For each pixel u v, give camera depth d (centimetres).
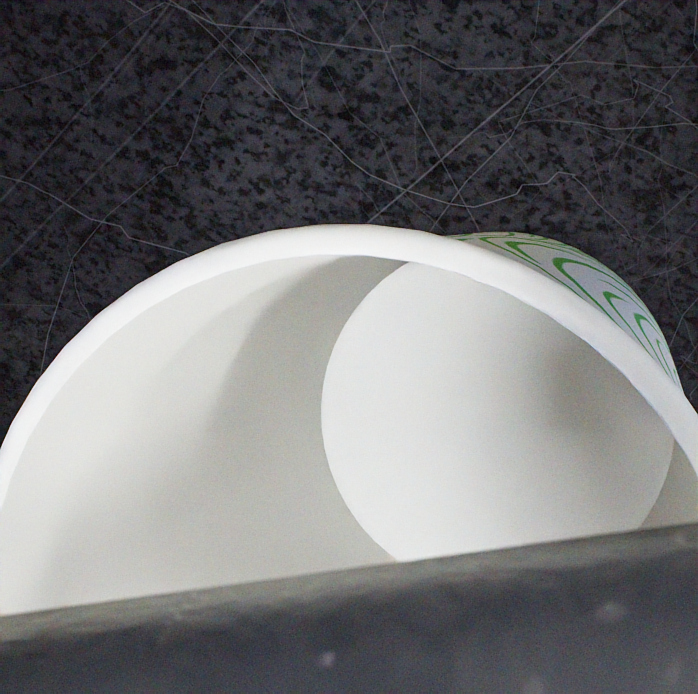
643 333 23.9
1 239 38.8
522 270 18.4
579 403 29.1
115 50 37.0
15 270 39.1
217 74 37.2
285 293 24.2
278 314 25.2
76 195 38.4
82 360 19.5
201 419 25.0
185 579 25.0
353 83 37.3
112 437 22.2
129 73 37.2
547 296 18.4
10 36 36.9
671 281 39.3
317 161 38.0
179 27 36.8
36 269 39.1
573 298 18.4
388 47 37.0
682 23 36.8
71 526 22.0
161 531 24.5
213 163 38.1
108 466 22.5
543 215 38.6
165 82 37.3
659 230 38.8
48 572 21.6
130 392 21.9
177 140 37.8
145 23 36.8
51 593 21.7
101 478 22.4
